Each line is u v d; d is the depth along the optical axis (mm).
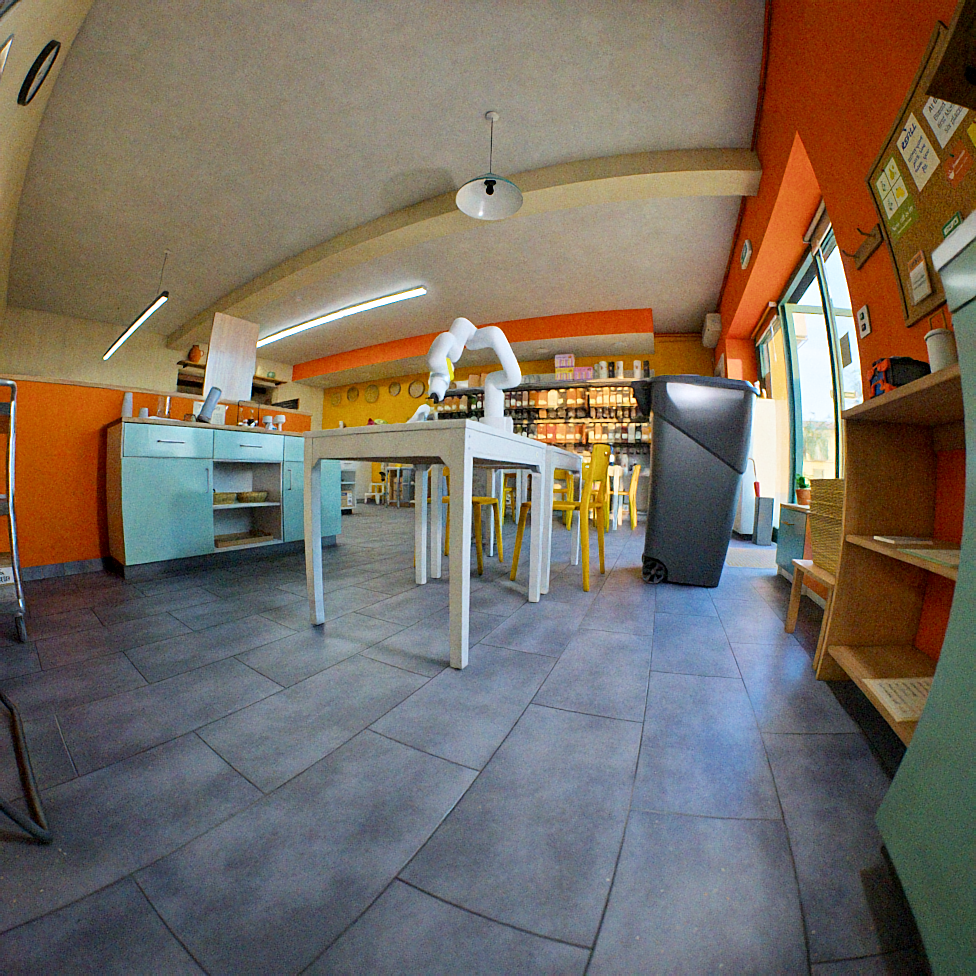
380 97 1659
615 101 1649
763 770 575
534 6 1006
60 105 710
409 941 294
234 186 2257
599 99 1654
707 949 240
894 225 666
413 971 249
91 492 1617
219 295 4197
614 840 478
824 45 511
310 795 554
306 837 452
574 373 5936
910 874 159
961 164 277
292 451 2653
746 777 569
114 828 317
